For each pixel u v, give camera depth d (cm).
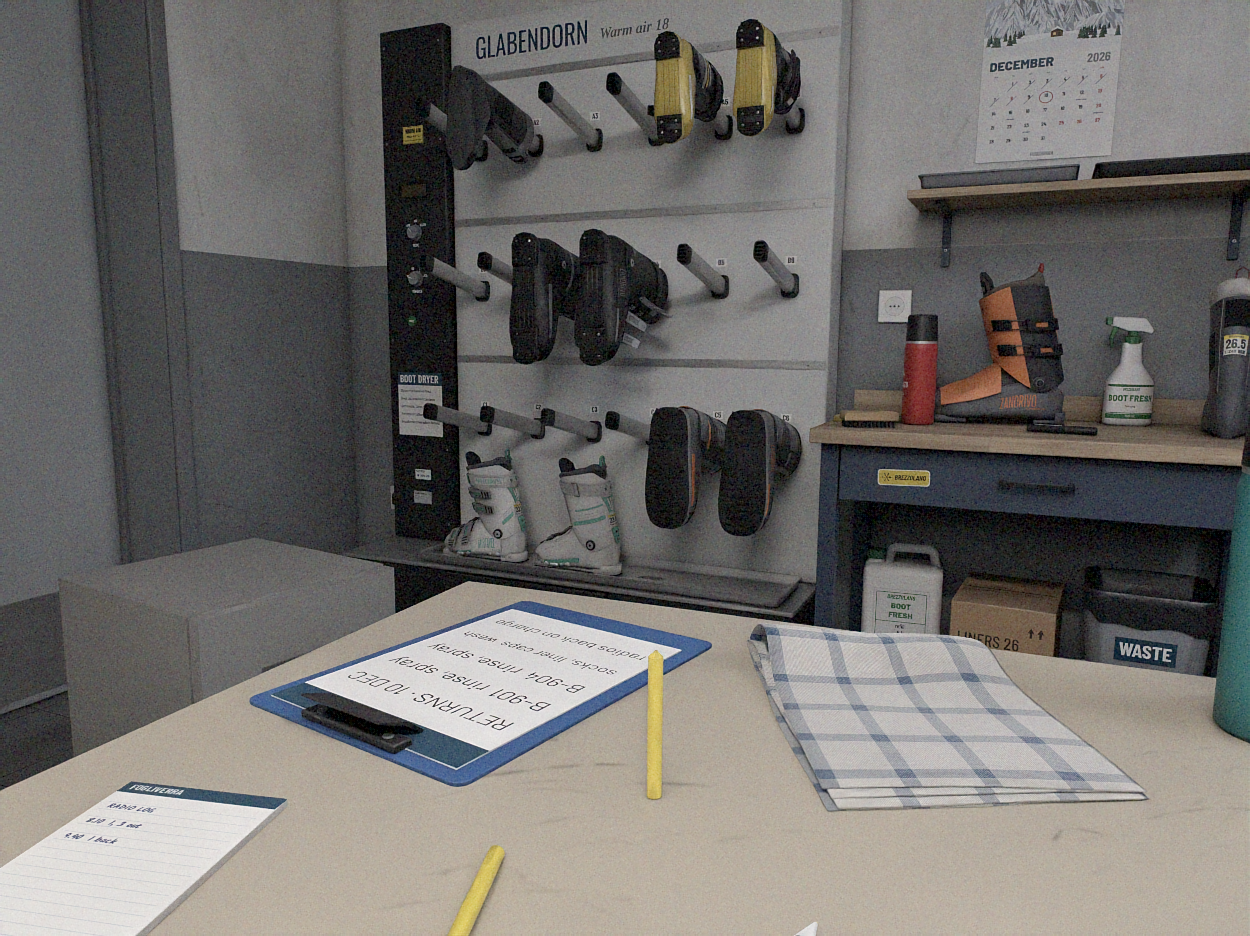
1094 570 205.7
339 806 52.9
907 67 228.5
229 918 42.7
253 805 52.0
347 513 319.8
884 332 239.2
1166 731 63.8
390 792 54.6
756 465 205.1
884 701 67.0
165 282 246.9
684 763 58.5
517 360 225.3
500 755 58.8
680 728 63.8
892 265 236.1
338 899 44.2
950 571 239.9
